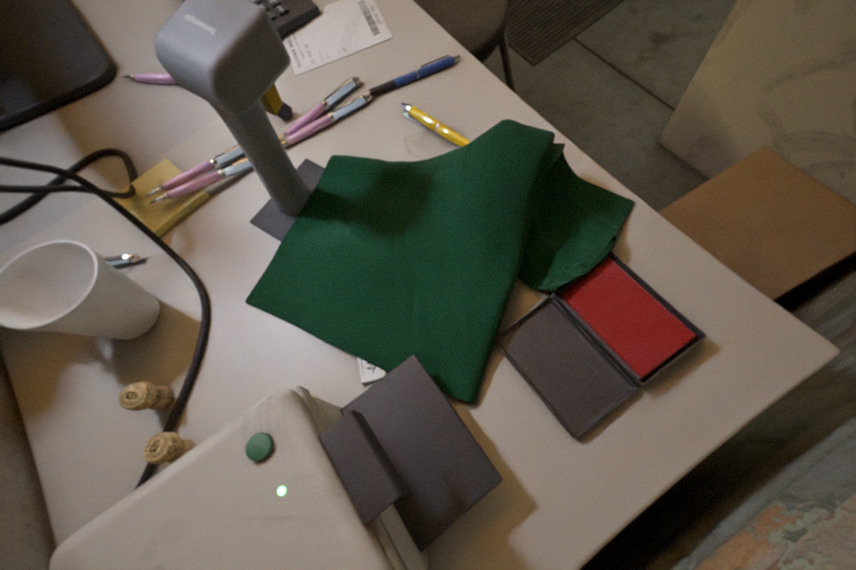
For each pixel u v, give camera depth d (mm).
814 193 1132
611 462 362
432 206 446
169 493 269
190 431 415
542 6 1869
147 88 601
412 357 379
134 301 430
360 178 499
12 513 392
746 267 1079
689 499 468
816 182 1143
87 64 607
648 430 368
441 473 340
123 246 507
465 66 555
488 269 406
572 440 371
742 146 1318
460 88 542
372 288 432
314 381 418
